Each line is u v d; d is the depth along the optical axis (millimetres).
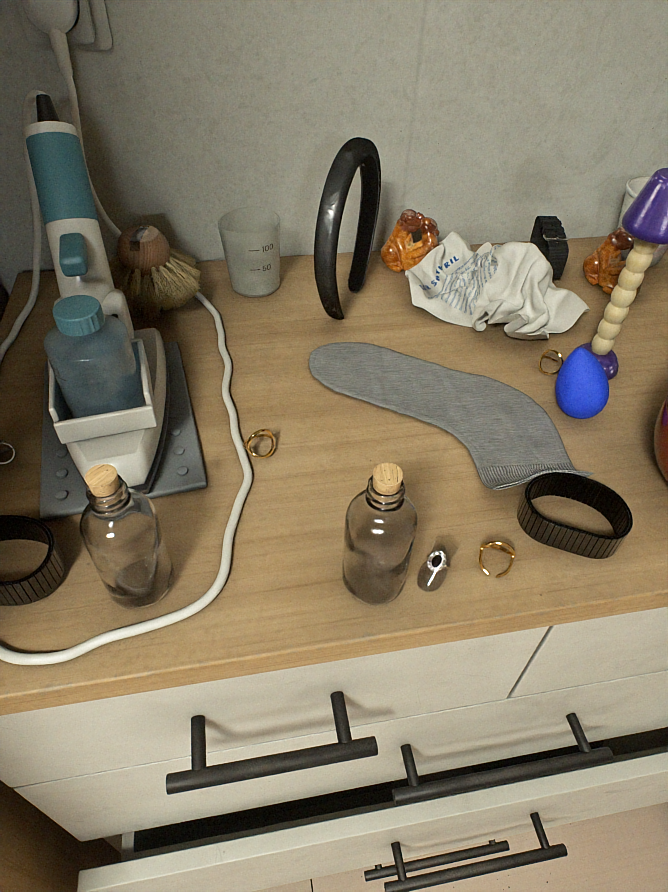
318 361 518
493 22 534
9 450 440
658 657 492
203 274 615
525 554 391
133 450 392
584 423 479
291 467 437
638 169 662
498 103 585
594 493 411
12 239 595
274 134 568
